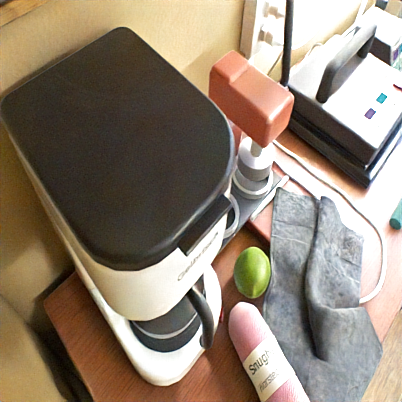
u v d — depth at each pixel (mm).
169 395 491
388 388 1289
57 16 372
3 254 476
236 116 538
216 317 512
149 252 251
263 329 482
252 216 599
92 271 296
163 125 318
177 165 293
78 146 304
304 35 898
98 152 300
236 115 537
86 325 541
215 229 325
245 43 669
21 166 430
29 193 460
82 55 373
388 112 684
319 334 512
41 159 296
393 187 684
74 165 292
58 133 312
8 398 294
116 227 261
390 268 593
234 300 562
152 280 281
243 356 478
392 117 678
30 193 462
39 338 624
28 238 499
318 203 623
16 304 547
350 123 668
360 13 1137
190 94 341
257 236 610
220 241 362
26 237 495
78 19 393
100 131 314
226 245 614
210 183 283
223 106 553
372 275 586
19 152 339
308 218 603
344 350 506
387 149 695
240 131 635
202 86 650
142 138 309
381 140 646
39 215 493
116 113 326
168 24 505
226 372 507
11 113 326
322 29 973
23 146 305
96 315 550
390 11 940
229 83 526
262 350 464
